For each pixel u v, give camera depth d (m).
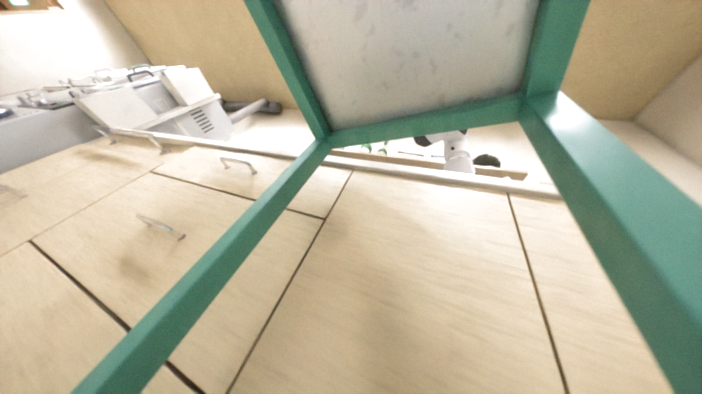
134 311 0.265
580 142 0.151
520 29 0.214
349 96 0.347
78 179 0.577
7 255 0.375
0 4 3.030
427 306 0.228
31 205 0.500
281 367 0.203
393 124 0.322
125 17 2.323
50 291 0.304
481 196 0.343
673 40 1.037
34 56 1.929
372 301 0.239
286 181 0.302
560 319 0.205
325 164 0.483
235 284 0.276
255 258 0.304
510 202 0.328
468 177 0.369
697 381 0.070
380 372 0.191
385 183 0.399
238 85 2.422
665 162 1.002
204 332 0.236
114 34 2.374
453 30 0.234
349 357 0.202
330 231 0.326
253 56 2.052
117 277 0.308
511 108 0.243
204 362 0.214
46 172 0.643
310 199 0.390
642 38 1.069
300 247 0.309
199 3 1.862
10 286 0.320
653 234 0.093
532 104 0.215
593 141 0.147
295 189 0.319
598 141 0.146
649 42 1.069
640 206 0.104
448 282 0.245
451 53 0.251
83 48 2.186
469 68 0.255
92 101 0.908
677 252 0.086
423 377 0.185
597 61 1.188
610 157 0.132
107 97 0.948
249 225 0.246
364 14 0.255
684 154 1.023
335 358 0.203
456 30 0.233
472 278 0.245
